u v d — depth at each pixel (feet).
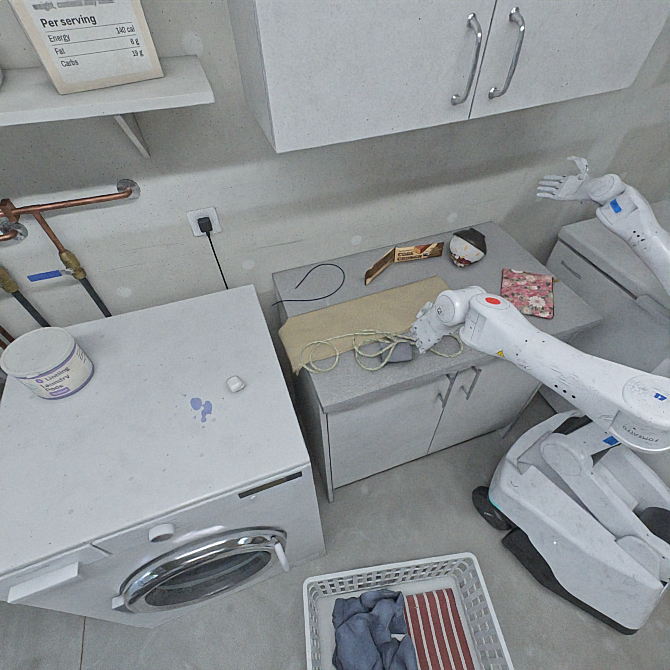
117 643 4.760
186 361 3.490
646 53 3.030
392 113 2.660
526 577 5.116
